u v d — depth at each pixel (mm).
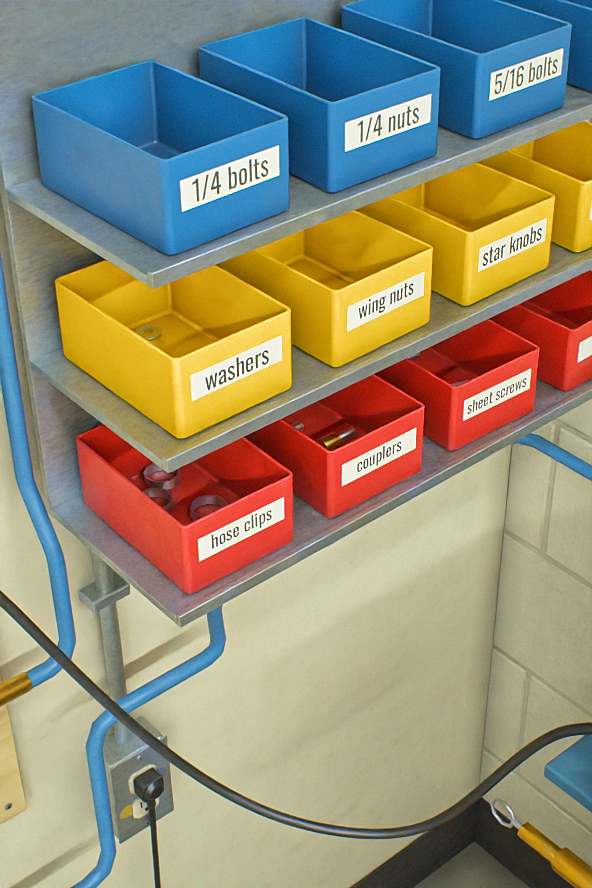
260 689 1604
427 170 1044
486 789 1233
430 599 1763
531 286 1200
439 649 1833
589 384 1355
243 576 1121
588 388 1342
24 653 1323
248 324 1089
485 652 1919
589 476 1580
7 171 1025
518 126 1116
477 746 2029
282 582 1542
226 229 958
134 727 1216
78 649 1370
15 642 1308
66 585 1209
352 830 1284
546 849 1150
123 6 1027
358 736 1794
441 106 1103
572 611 1759
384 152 1028
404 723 1858
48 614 1321
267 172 960
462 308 1178
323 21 1163
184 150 1062
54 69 1012
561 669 1822
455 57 1071
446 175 1286
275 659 1598
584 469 1584
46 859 1482
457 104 1089
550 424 1657
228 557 1116
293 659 1621
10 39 978
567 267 1228
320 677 1675
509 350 1311
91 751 1287
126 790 1449
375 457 1186
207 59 1067
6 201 1036
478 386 1243
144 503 1105
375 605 1685
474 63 1058
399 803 1948
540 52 1095
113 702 1204
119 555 1150
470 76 1067
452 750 1983
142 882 1619
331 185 1010
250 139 937
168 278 921
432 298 1192
